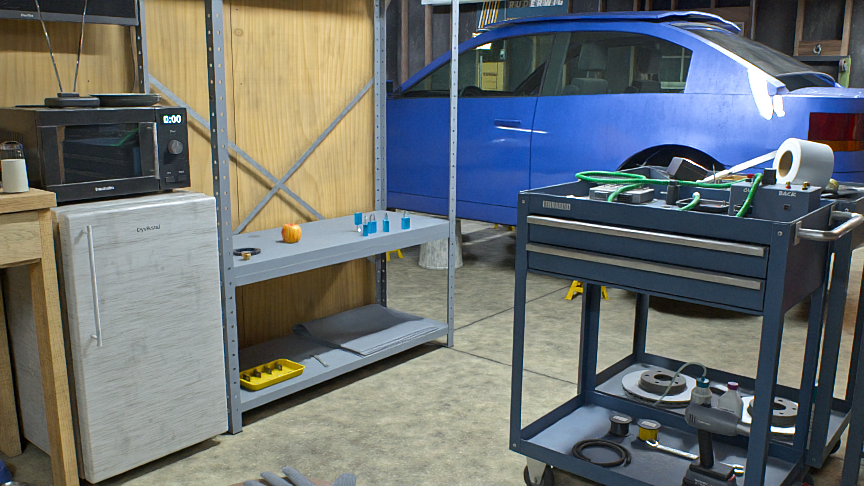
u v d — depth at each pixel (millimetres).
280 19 3086
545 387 3030
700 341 3593
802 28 6865
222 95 2361
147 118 2269
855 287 4598
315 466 2381
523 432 2253
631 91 4902
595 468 2030
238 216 3069
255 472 2339
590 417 2431
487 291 4440
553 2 8367
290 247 2803
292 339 3259
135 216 2153
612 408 2481
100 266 2093
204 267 2358
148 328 2236
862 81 6629
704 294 1763
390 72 10014
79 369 2094
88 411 2125
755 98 3532
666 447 2208
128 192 2257
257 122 3073
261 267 2583
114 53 2570
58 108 2143
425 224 3293
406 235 3142
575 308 4115
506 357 3362
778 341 1675
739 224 1683
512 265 5090
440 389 3001
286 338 3271
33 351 2287
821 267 1936
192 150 2861
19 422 2497
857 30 6588
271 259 2612
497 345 3517
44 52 2391
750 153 3530
